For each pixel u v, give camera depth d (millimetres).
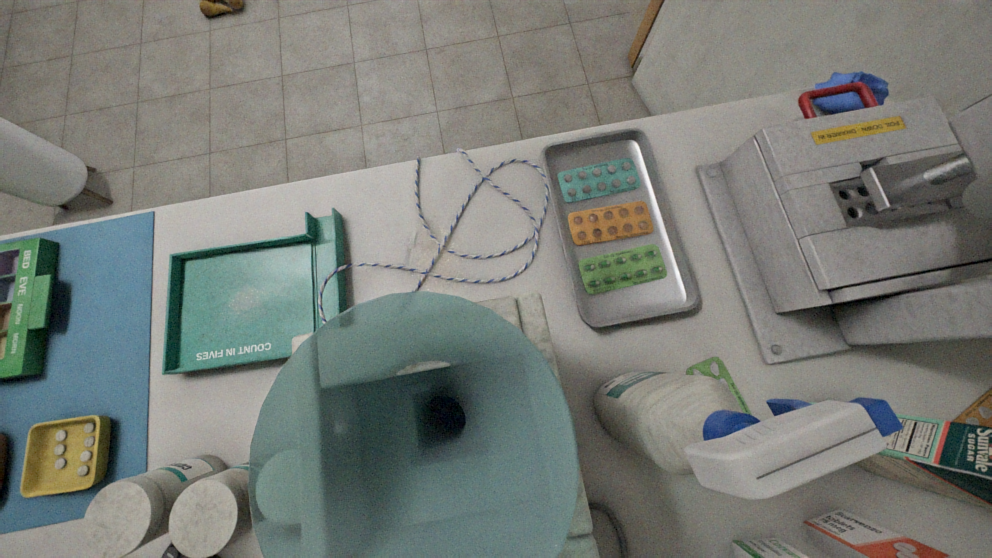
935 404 411
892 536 333
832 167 390
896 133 396
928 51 697
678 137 503
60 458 427
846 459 184
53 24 1776
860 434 185
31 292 462
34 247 477
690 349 436
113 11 1780
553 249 472
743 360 431
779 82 982
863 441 185
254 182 1527
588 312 448
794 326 430
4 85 1701
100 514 328
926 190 339
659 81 1406
